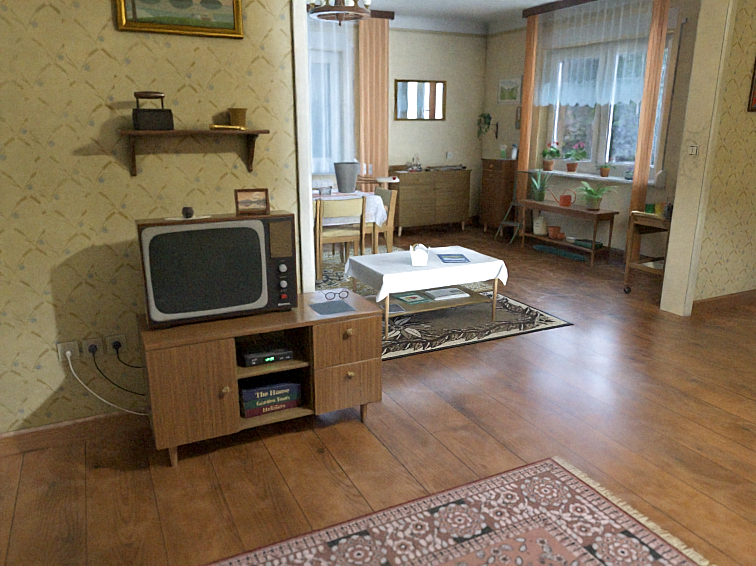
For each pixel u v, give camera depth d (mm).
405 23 7483
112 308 2718
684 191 4431
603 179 6325
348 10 4848
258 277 2616
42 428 2701
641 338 4102
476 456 2658
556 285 5424
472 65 8050
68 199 2532
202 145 2718
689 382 3411
